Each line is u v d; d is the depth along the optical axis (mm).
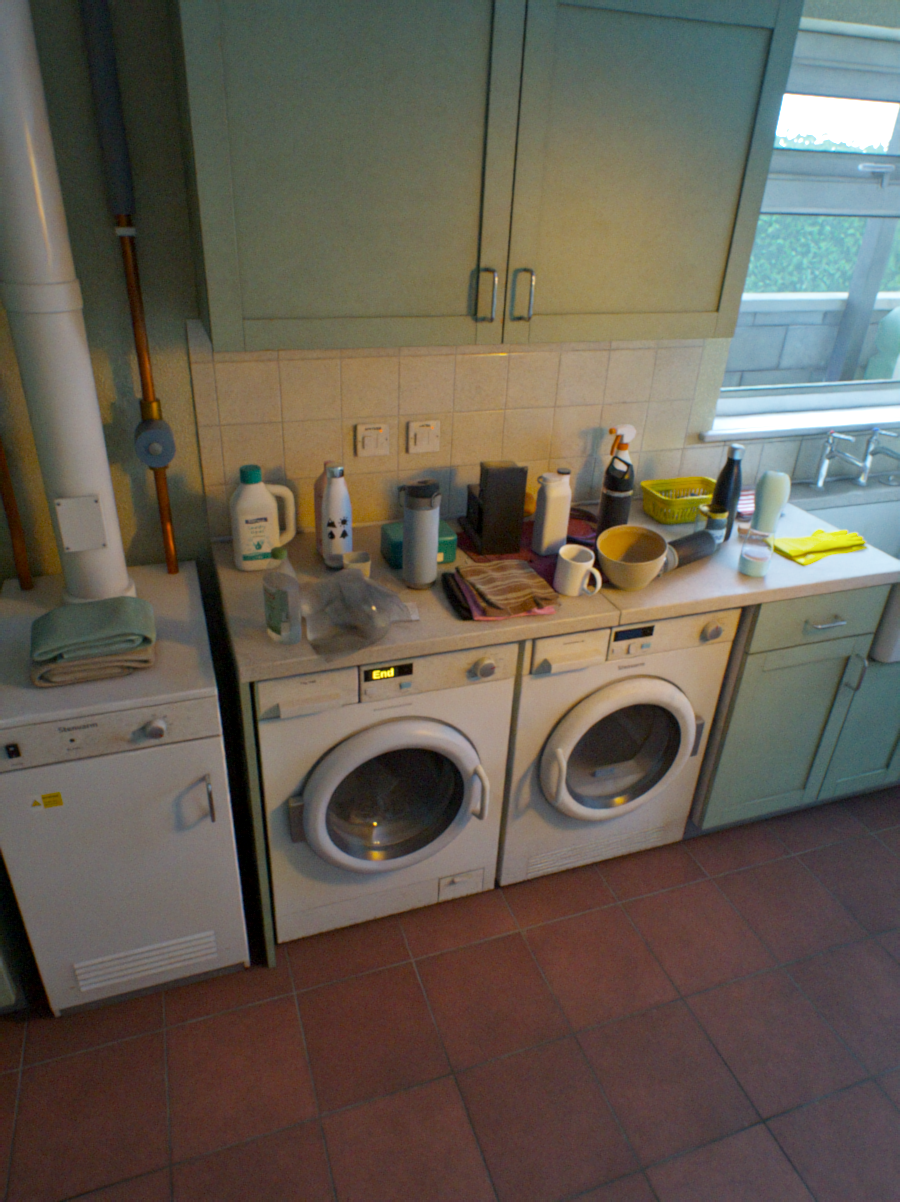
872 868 2330
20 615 1748
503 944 2052
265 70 1350
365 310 1591
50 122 1534
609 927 2111
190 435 1898
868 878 2295
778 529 2247
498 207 1574
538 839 2151
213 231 1430
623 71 1540
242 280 1491
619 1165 1603
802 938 2103
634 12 1492
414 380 2010
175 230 1688
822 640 2076
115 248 1668
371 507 2137
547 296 1703
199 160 1372
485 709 1864
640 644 1926
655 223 1706
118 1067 1737
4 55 1276
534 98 1502
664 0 1497
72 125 1548
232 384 1868
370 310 1594
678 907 2178
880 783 2499
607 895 2205
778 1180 1589
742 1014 1904
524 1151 1619
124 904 1712
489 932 2083
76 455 1595
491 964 1999
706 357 2270
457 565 1963
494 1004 1903
